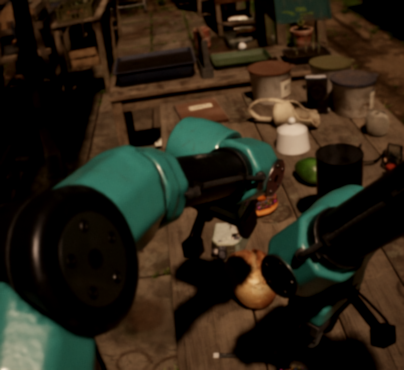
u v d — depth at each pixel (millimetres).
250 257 1081
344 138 1669
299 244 523
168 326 2170
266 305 1051
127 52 5797
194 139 726
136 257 428
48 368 336
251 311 1064
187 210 1410
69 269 364
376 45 5181
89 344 370
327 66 1907
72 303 361
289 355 949
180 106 2003
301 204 1376
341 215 488
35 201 374
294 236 535
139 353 2049
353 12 6515
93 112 4329
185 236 1311
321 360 928
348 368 902
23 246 351
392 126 1711
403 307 1012
